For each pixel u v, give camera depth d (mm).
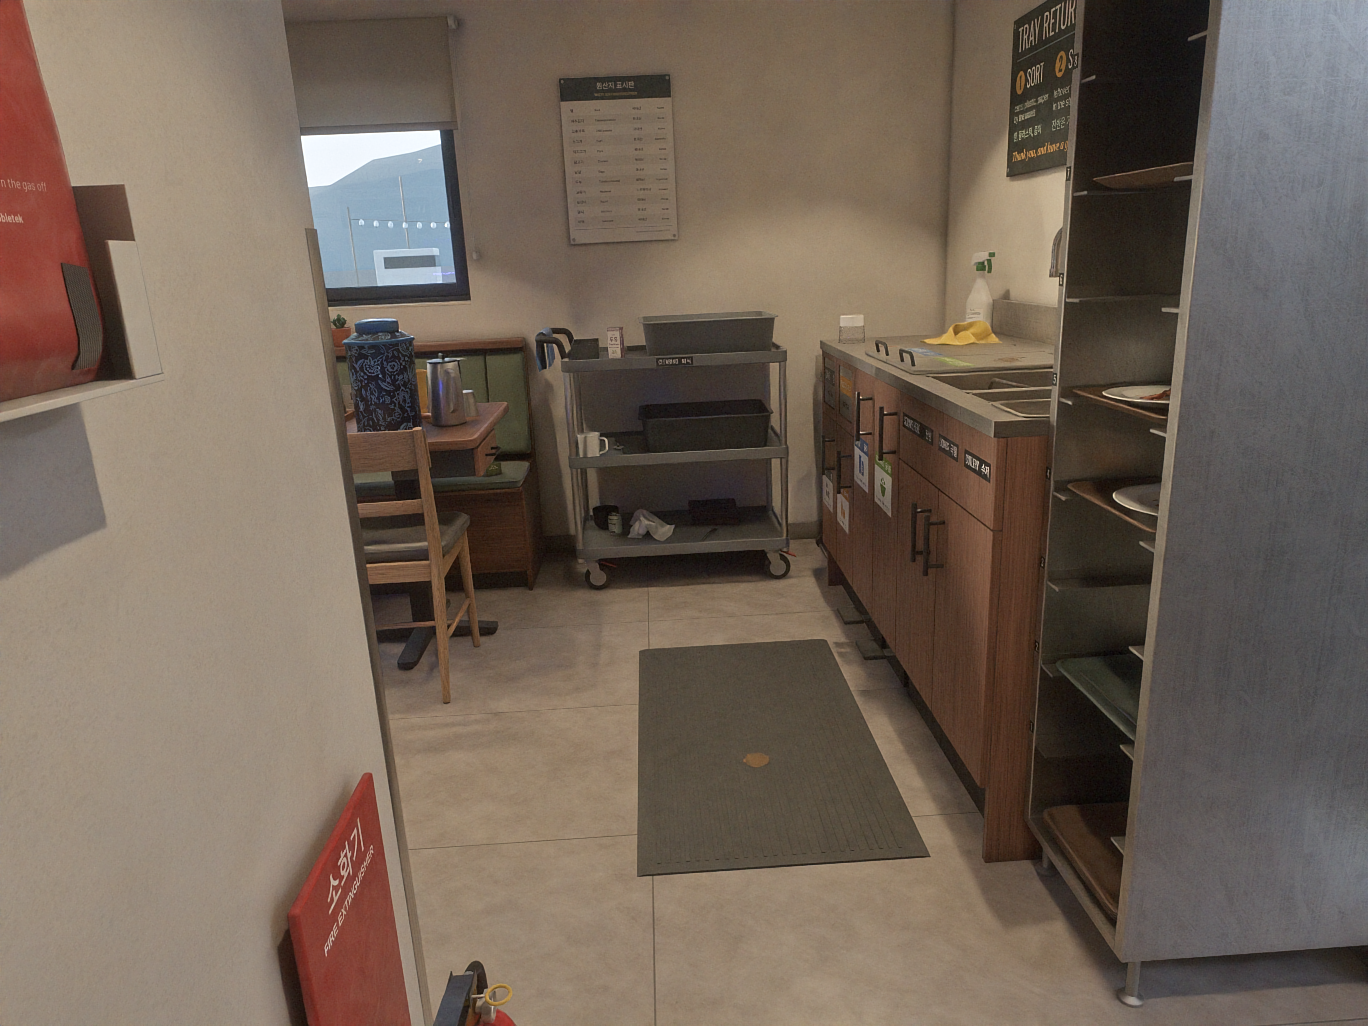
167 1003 687
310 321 1055
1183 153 1456
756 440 3361
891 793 2075
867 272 3660
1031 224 2840
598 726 2442
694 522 3666
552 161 3493
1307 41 1083
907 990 1531
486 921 1736
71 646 598
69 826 586
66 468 603
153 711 689
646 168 3502
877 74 3463
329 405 1103
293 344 1001
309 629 1002
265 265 938
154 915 676
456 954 1656
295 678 957
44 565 576
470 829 2021
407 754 2345
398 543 2573
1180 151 1455
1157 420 1283
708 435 3347
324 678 1039
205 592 778
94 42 660
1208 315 1166
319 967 906
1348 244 1150
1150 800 1358
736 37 3406
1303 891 1416
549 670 2789
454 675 2785
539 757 2302
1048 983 1532
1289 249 1148
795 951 1627
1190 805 1364
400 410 2636
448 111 3370
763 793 2097
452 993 1010
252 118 926
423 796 2155
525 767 2259
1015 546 1655
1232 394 1195
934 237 3635
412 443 2411
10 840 533
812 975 1572
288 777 926
